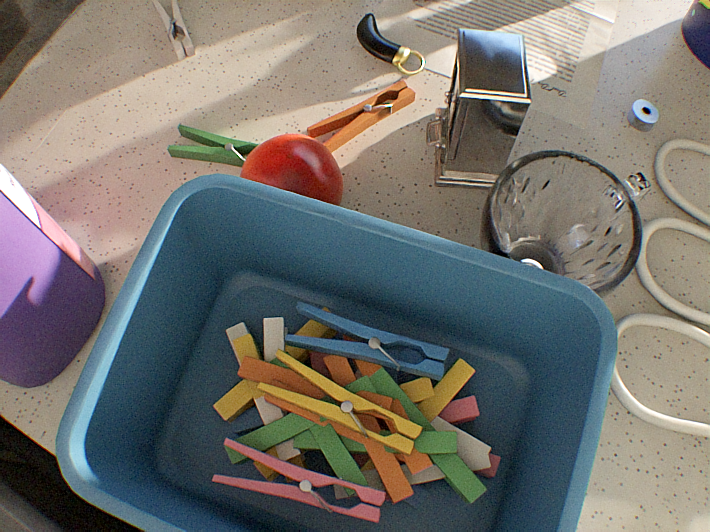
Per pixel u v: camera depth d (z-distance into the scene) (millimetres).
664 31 392
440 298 263
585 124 354
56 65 387
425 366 246
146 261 227
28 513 282
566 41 384
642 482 266
